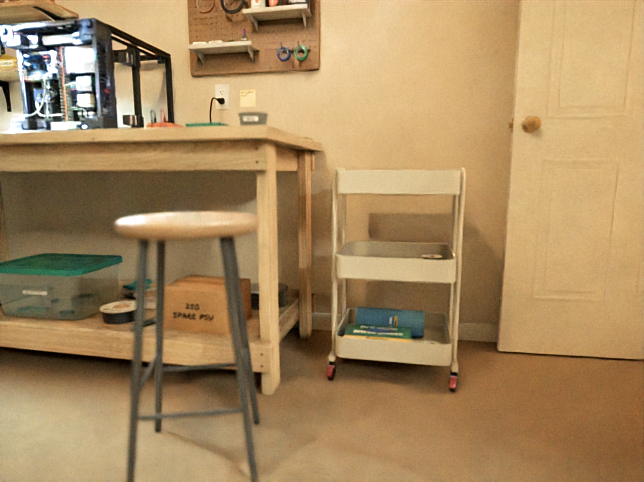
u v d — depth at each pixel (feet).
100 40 5.079
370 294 6.589
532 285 5.682
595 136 5.280
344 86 6.191
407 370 5.392
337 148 6.349
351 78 6.154
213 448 3.857
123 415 4.384
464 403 4.611
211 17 6.358
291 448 3.858
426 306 6.442
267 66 6.291
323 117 6.321
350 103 6.211
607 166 5.309
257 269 6.907
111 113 5.304
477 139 5.937
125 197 7.194
